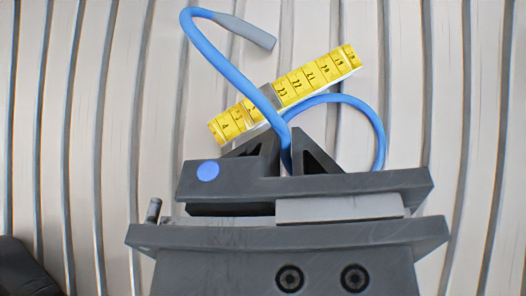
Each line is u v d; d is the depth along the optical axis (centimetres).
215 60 9.5
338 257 6.8
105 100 17.9
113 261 18.2
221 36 17.2
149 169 17.8
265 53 17.0
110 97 17.9
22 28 18.3
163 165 17.7
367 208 7.4
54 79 18.2
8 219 19.2
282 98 14.9
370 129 16.7
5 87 18.6
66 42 18.1
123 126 17.8
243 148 11.3
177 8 17.3
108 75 17.8
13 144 18.7
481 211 16.2
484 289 16.6
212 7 17.2
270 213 9.0
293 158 11.8
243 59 17.1
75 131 18.1
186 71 18.6
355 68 14.8
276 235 7.1
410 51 16.3
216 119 15.6
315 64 14.9
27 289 16.4
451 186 16.4
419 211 17.2
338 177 7.9
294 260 6.9
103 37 17.8
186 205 9.4
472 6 15.9
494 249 16.3
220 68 9.6
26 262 17.8
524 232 16.0
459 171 17.4
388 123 16.7
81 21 18.7
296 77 14.8
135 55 17.6
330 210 7.6
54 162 18.4
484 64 15.9
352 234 6.7
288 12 18.0
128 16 17.6
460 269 16.4
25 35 18.3
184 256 7.5
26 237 18.8
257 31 15.8
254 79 17.1
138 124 19.0
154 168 17.7
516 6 15.7
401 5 16.3
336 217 7.4
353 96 16.7
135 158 18.8
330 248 6.7
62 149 18.4
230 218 8.5
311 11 16.7
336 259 6.7
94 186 18.4
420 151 16.6
